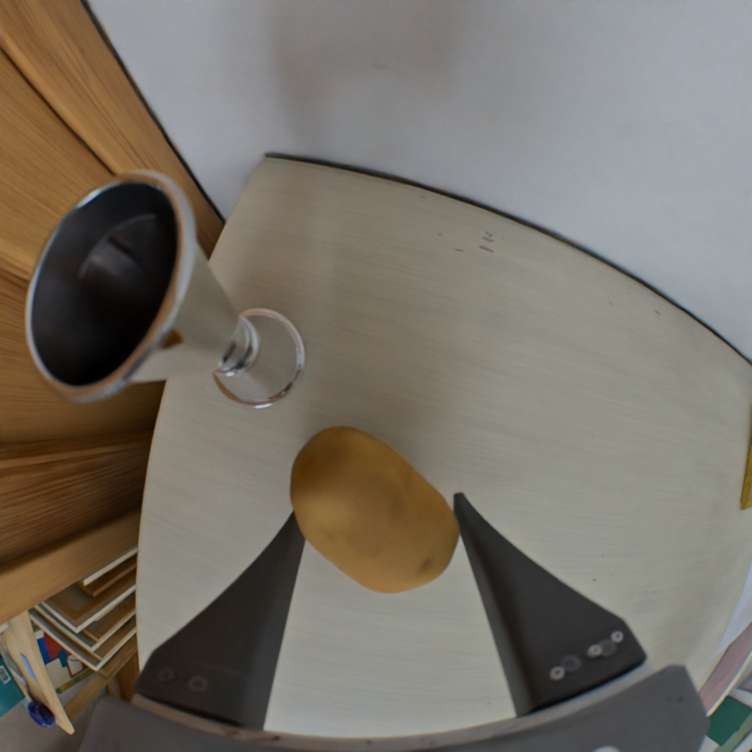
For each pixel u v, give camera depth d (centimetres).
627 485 13.3
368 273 13.7
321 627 12.0
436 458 13.1
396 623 12.2
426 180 14.5
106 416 17.6
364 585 9.5
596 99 6.6
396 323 13.5
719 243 8.9
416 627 12.2
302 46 7.8
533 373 13.6
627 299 14.4
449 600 12.4
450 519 9.8
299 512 9.8
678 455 13.7
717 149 5.2
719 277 10.8
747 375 14.7
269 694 5.1
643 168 8.3
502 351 13.7
